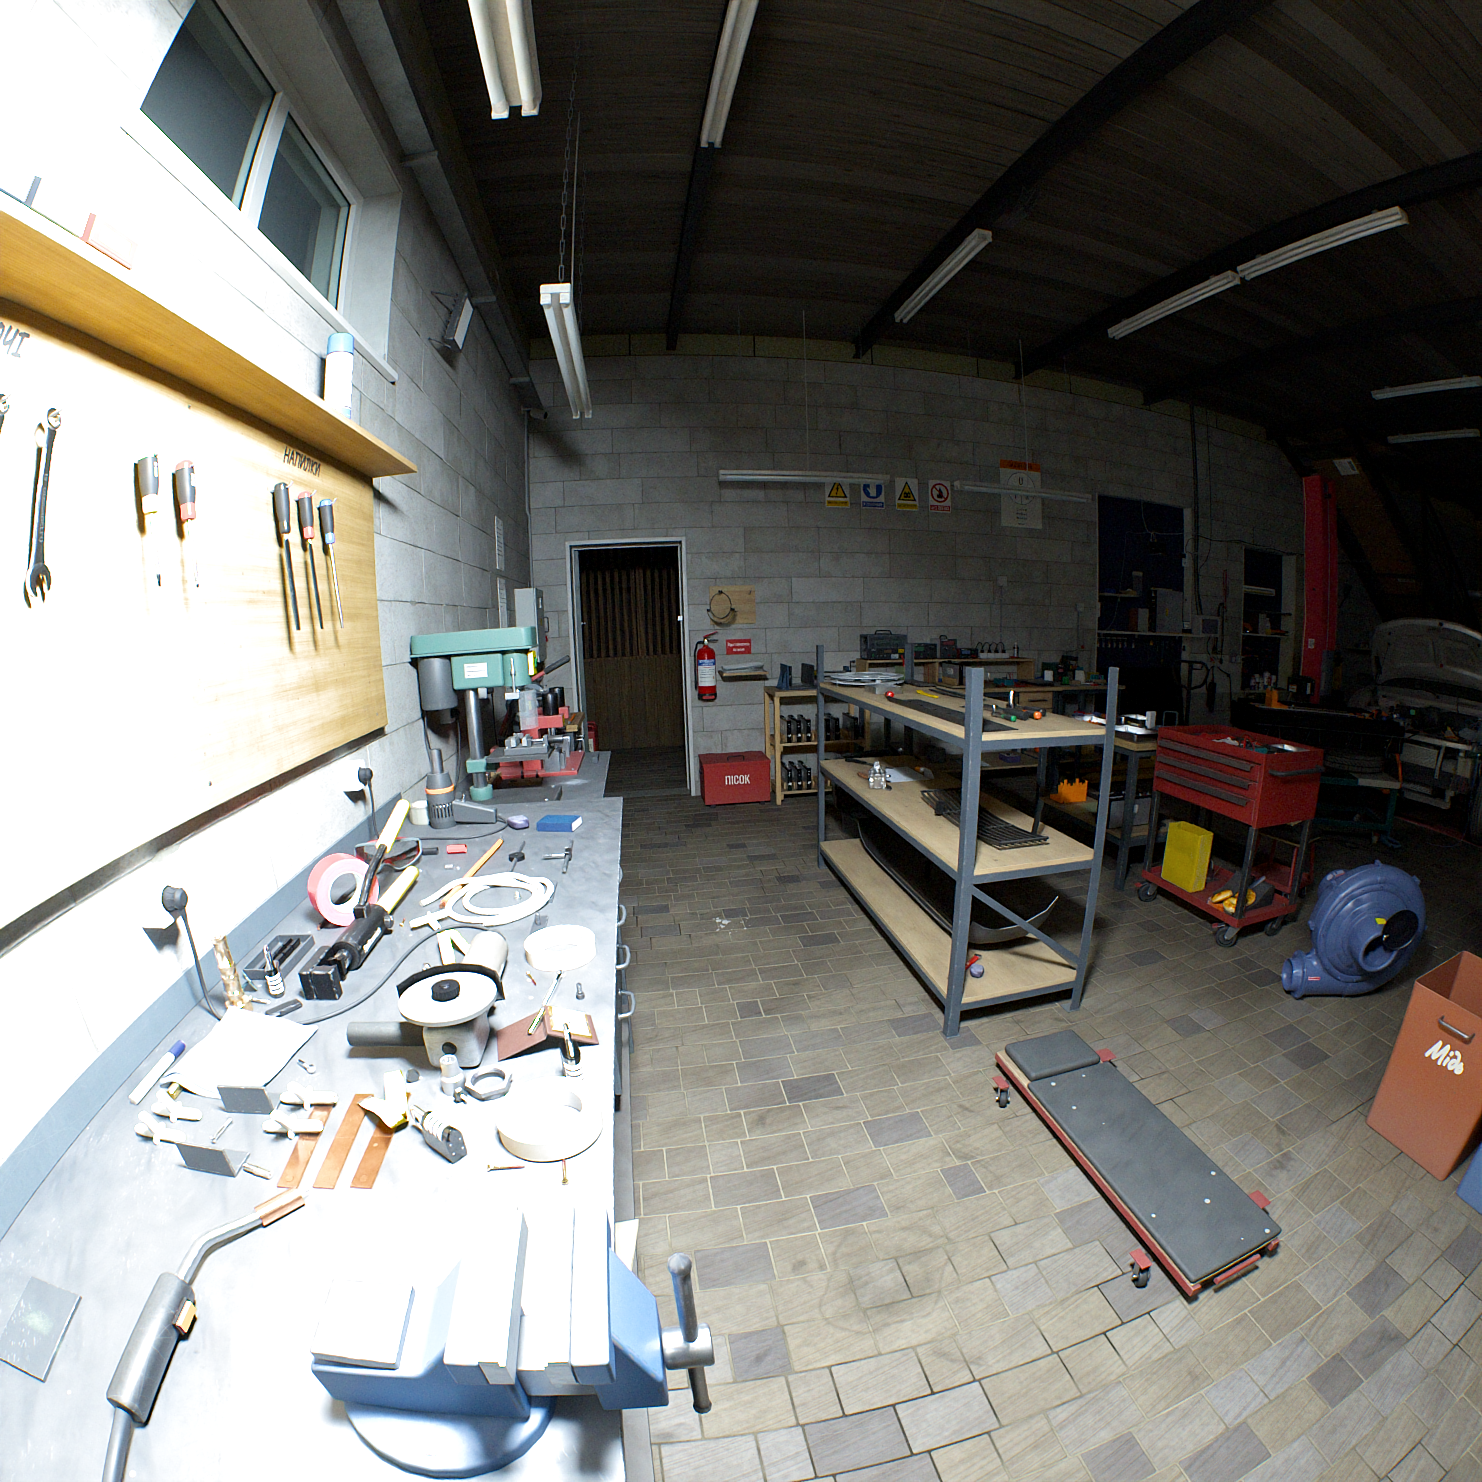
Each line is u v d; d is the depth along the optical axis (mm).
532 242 3079
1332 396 4279
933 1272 1271
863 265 3567
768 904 3375
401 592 1999
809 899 3417
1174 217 2462
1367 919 1849
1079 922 2974
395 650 1948
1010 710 2286
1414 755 3643
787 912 3271
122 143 381
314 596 1309
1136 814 3376
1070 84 1645
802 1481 799
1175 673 6150
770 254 3444
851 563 5286
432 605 2345
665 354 4677
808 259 3510
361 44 879
